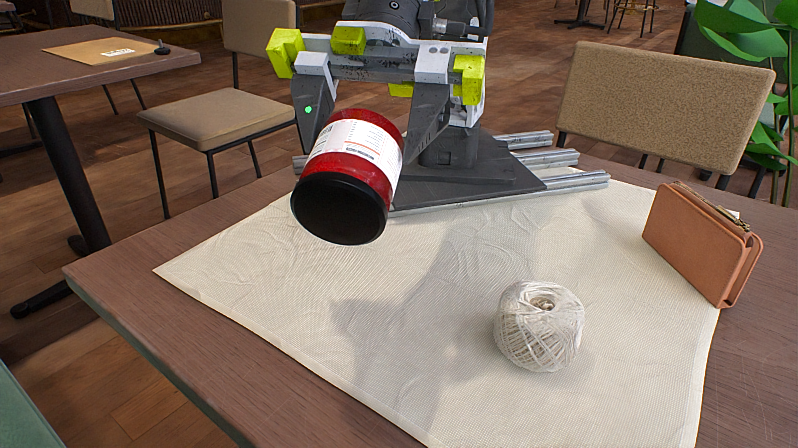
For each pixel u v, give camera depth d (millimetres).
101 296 481
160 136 2755
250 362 411
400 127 869
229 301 473
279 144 2666
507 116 3054
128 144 2657
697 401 378
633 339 433
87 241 1578
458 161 639
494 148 701
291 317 455
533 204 636
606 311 464
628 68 1087
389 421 364
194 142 1578
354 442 349
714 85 992
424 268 520
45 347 1411
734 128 990
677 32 5300
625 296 482
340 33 353
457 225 592
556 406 374
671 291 489
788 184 1285
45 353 1391
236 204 636
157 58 1277
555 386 390
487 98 3353
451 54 362
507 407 373
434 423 361
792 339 436
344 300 475
